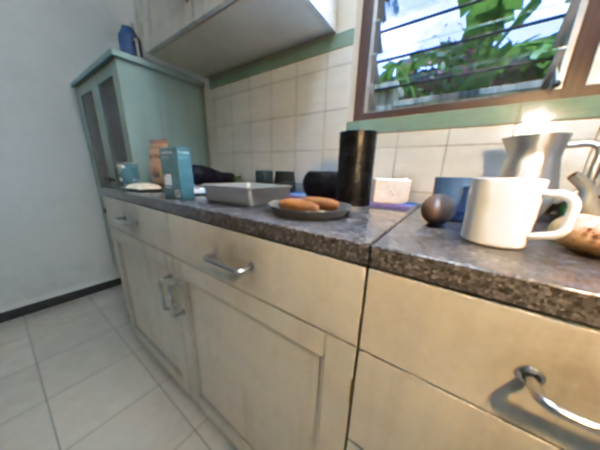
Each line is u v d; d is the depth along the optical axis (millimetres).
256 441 603
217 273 525
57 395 904
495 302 225
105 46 1457
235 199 566
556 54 550
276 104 1001
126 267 987
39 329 1260
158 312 858
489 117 601
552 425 216
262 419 559
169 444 756
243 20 743
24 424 799
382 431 338
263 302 446
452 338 253
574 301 190
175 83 1154
